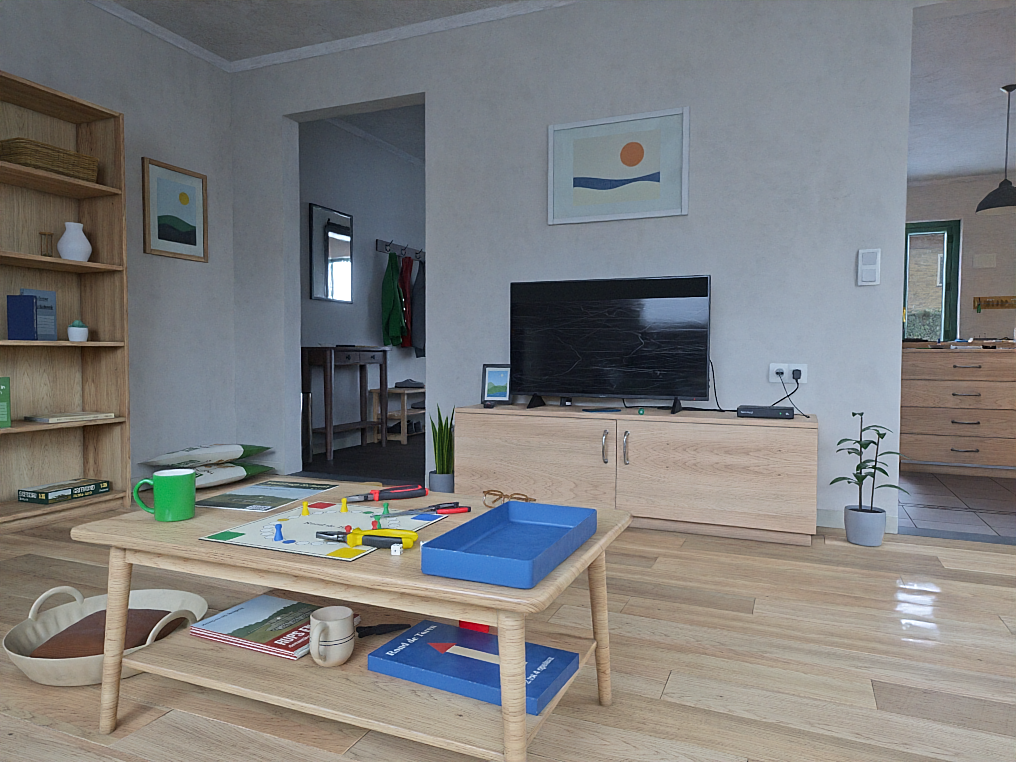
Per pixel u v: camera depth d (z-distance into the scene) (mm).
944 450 4345
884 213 2905
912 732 1398
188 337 4024
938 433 4354
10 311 2964
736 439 2769
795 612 2028
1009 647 1807
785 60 3036
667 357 3077
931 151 6040
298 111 4090
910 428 4413
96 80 3487
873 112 2909
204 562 1286
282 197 4159
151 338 3797
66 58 3348
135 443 3720
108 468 3376
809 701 1515
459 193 3688
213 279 4186
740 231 3132
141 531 1320
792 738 1370
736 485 2774
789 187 3045
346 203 5384
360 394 5541
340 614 1410
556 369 3287
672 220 3250
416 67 3766
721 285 3172
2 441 3102
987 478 4240
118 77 3596
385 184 5881
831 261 2989
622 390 3163
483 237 3641
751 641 1823
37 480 3245
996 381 4227
